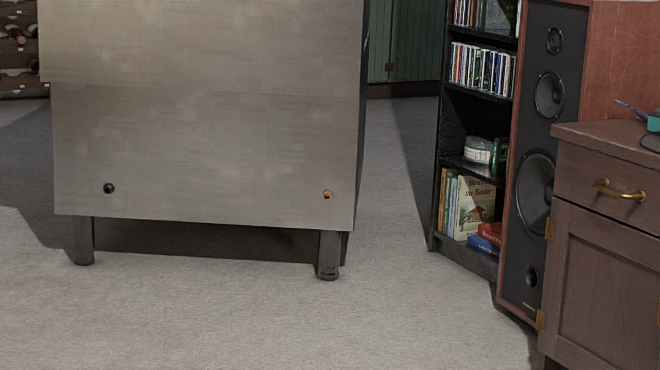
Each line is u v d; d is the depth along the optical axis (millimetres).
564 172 1998
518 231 2406
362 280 2695
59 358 2162
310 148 2568
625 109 2169
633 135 1935
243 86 2463
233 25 2426
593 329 1972
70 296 2505
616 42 2114
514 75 2545
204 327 2352
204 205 2629
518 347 2311
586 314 1987
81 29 2455
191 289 2583
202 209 2632
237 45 2438
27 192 3385
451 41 2785
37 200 3299
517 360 2243
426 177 3788
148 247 2888
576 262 2000
